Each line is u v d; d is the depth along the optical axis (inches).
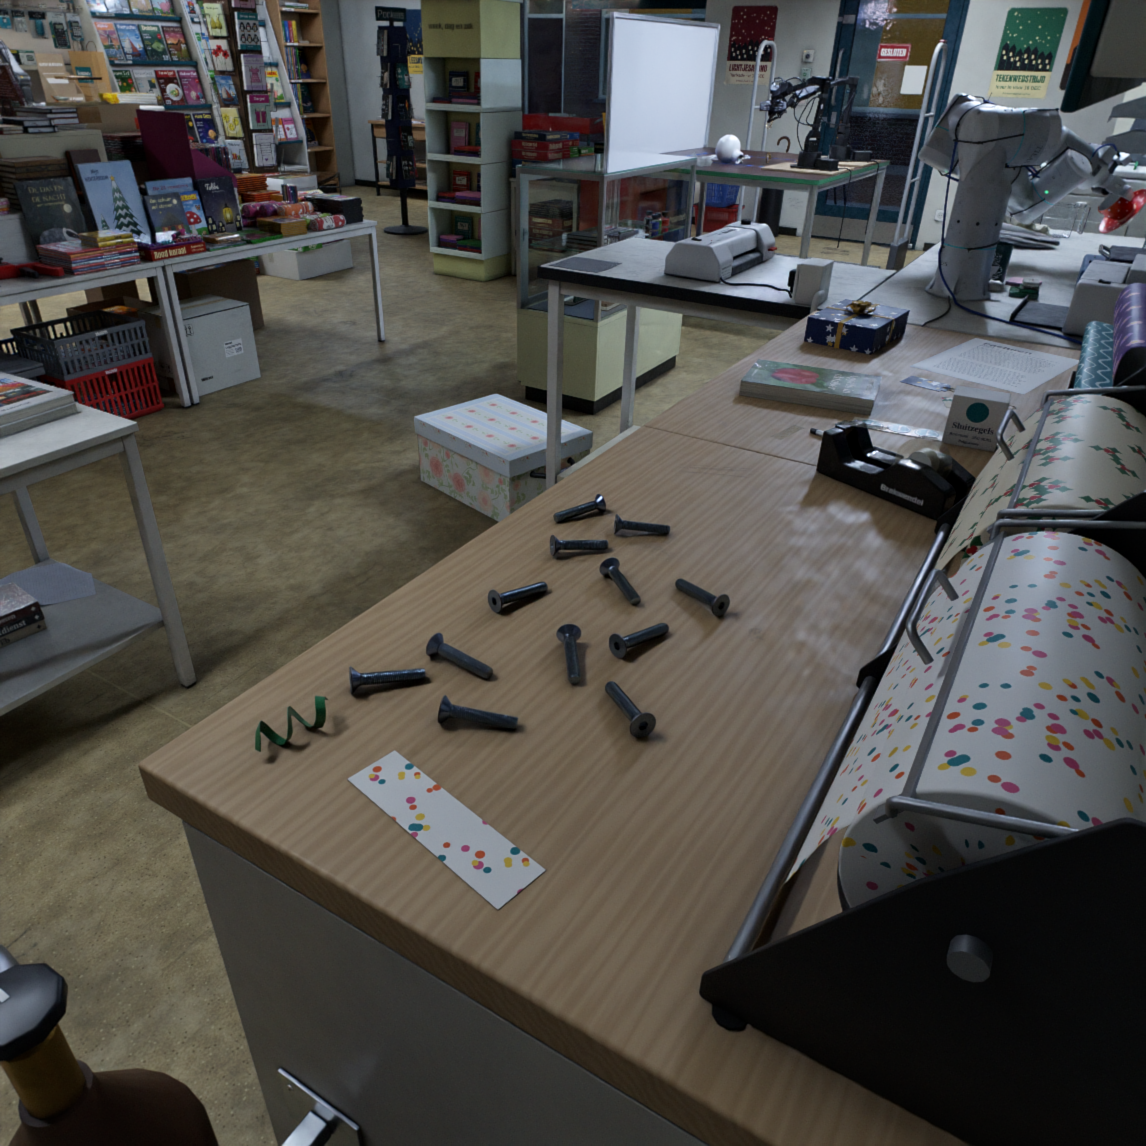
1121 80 15.17
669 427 51.64
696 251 88.92
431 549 110.05
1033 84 263.37
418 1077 25.56
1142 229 136.32
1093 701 17.42
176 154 153.04
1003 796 14.90
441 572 36.53
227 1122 50.67
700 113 231.03
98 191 137.76
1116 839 12.96
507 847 23.85
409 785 25.79
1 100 151.91
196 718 81.21
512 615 33.84
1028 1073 15.87
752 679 30.67
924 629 23.54
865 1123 17.86
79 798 72.23
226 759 26.60
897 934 16.06
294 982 27.43
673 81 213.94
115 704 82.67
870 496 43.99
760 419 53.17
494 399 129.70
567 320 146.89
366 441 140.23
